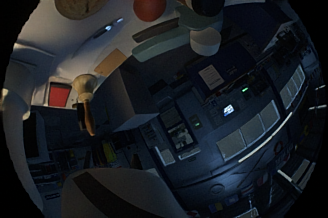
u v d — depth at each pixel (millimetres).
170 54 1552
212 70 1788
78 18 60
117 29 148
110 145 3012
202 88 1838
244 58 1529
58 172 1806
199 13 98
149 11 103
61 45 92
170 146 4127
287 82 2117
